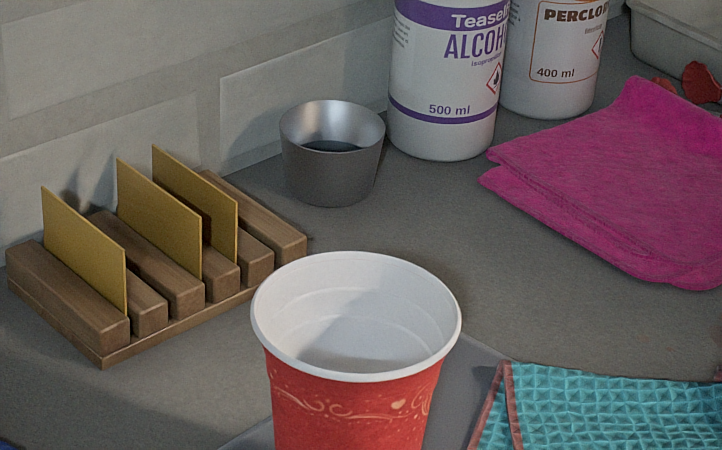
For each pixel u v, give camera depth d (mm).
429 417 653
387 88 892
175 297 685
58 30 697
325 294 575
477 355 693
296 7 806
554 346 704
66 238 694
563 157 847
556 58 874
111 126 747
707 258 765
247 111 812
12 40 680
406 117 840
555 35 866
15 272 706
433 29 802
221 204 705
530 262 765
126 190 726
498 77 837
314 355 584
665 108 882
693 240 776
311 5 814
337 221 789
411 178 832
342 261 573
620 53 989
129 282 690
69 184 743
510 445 636
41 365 670
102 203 766
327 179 786
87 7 703
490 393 665
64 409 645
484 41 809
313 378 513
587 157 848
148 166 778
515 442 633
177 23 749
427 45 809
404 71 827
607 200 807
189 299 689
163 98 765
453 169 843
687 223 790
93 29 712
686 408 655
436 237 781
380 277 574
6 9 672
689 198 813
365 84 876
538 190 817
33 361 672
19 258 702
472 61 813
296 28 814
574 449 631
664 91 887
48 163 728
